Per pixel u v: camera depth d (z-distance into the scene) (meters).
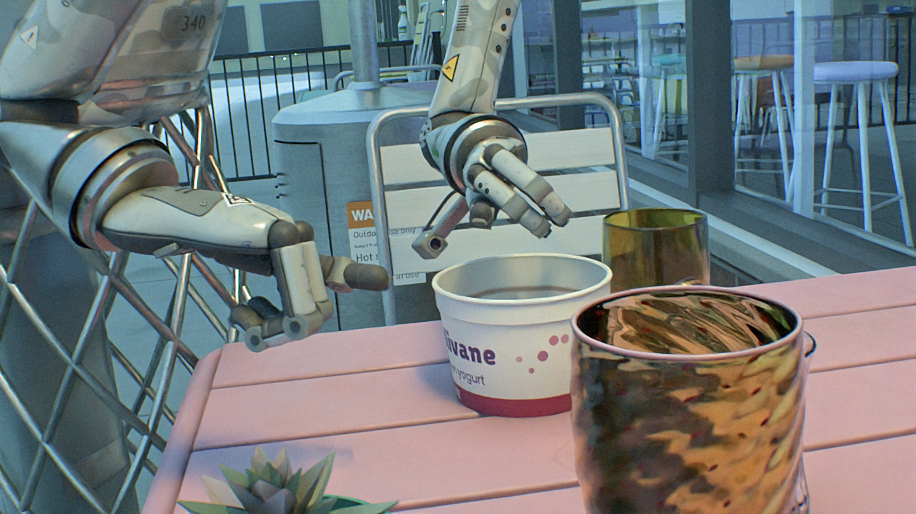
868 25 8.130
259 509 0.285
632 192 2.583
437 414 0.562
